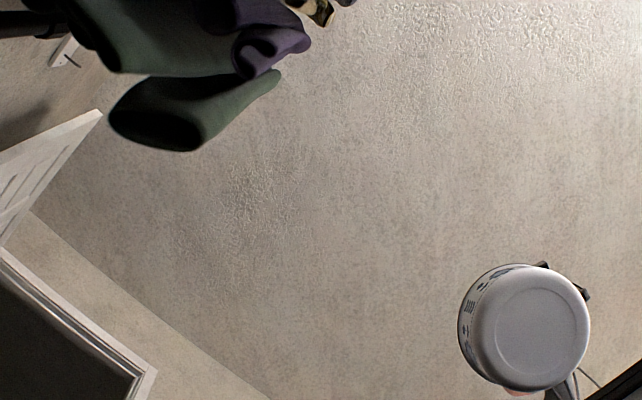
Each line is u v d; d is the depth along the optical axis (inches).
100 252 88.82
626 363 97.86
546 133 76.68
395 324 93.46
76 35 14.26
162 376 83.80
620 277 88.08
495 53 71.75
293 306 92.29
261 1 18.49
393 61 72.99
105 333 79.76
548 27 69.57
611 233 84.03
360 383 100.32
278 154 79.80
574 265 87.07
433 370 98.42
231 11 19.72
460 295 90.31
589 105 74.32
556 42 70.45
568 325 27.92
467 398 101.94
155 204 84.24
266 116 77.22
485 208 82.67
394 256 87.10
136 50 12.49
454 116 76.20
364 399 102.36
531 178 80.08
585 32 69.45
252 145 79.29
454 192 81.62
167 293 92.09
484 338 28.27
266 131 78.24
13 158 41.70
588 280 88.45
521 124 76.26
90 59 60.80
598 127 75.79
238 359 98.45
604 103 74.02
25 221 82.90
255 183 82.04
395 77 74.00
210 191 82.89
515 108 75.20
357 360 97.58
